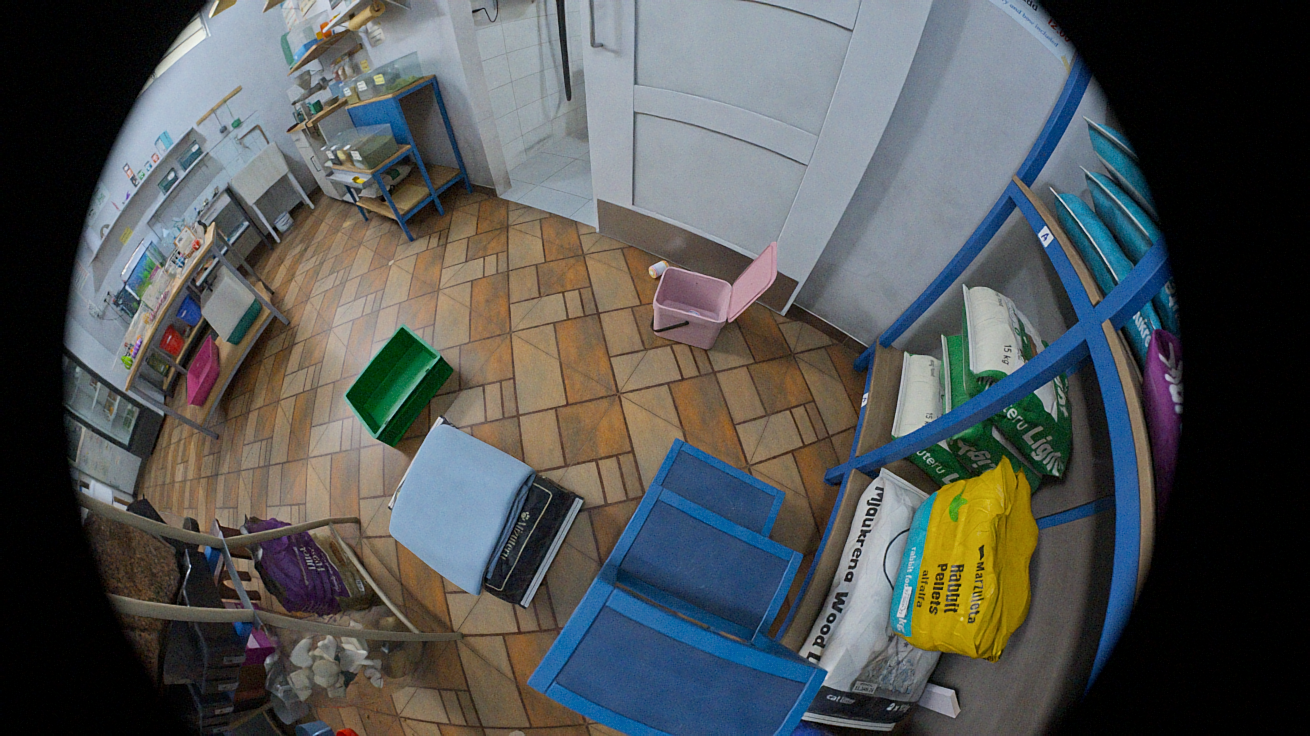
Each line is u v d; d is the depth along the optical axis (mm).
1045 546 328
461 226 1602
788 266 1079
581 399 1137
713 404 1125
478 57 991
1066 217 187
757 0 402
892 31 285
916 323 918
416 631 628
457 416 1106
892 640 445
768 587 495
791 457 1033
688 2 485
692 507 568
